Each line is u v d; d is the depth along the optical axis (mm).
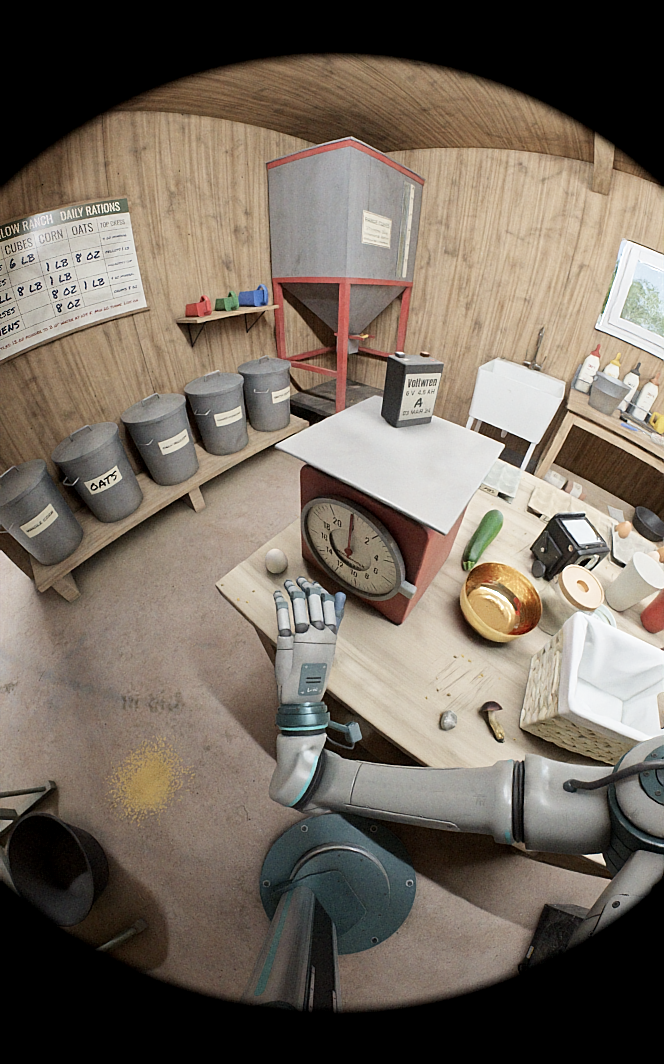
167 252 1159
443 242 1596
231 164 1010
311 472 402
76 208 667
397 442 390
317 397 2481
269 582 546
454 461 364
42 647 1153
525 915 476
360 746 1002
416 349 2311
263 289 1594
